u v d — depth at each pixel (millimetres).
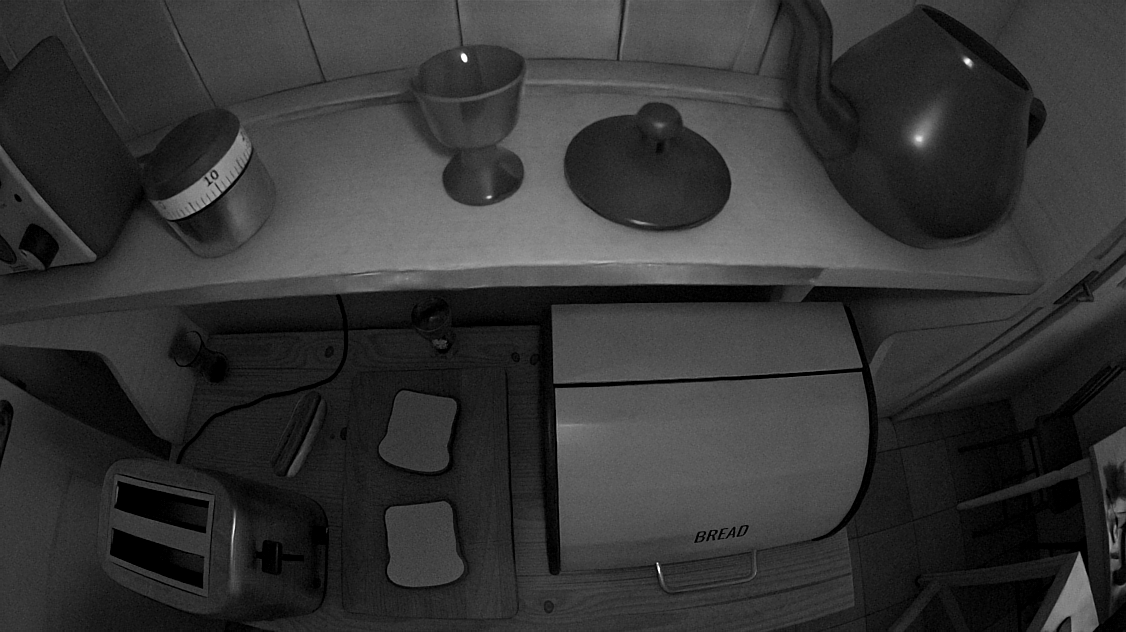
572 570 472
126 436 907
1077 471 750
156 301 189
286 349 608
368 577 453
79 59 161
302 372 592
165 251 192
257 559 334
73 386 706
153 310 474
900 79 150
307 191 211
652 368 417
